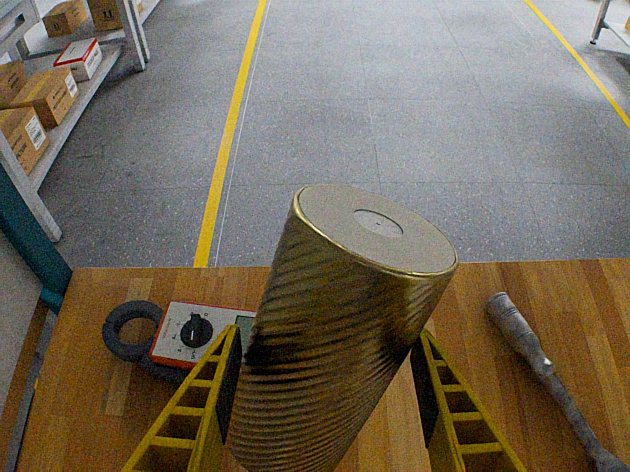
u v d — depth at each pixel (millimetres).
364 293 146
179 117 2171
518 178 1817
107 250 1646
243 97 2253
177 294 488
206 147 2005
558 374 410
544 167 1860
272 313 170
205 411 144
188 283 496
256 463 198
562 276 483
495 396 401
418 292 148
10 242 413
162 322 425
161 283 497
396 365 174
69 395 412
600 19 2536
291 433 182
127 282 500
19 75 2086
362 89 2260
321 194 177
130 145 2050
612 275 480
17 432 479
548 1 3189
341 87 2277
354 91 2249
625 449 352
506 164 1874
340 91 2253
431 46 2567
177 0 3269
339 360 160
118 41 2450
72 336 455
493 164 1875
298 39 2655
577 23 2922
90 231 1712
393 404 403
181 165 1934
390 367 171
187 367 401
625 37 2388
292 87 2293
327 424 179
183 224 1714
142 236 1684
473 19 2851
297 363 165
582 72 2419
